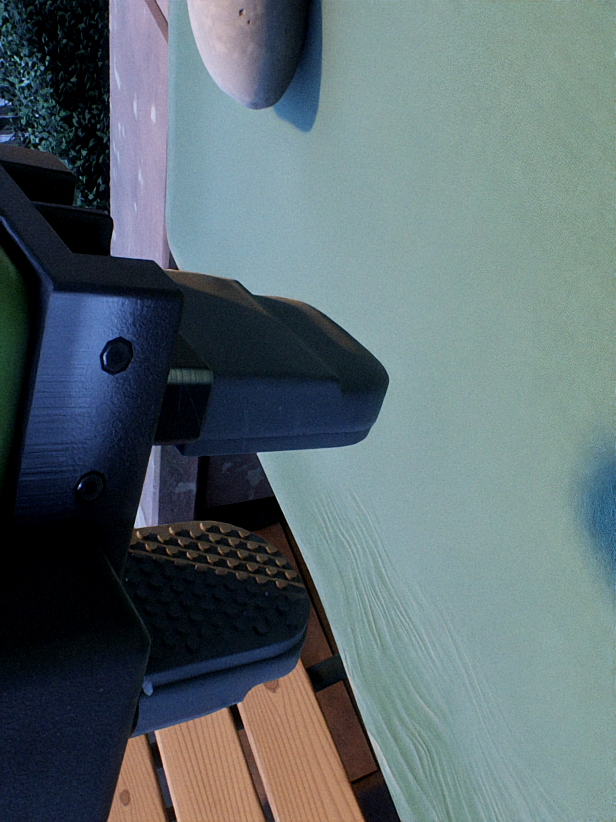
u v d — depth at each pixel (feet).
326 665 2.614
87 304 0.347
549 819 1.004
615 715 0.871
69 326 0.347
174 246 2.159
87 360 0.359
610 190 0.782
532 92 0.864
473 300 1.011
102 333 0.357
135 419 0.387
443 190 1.039
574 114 0.812
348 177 1.272
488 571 1.058
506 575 1.022
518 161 0.899
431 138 1.049
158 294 0.366
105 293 0.350
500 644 1.054
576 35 0.796
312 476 1.527
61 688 0.331
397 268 1.170
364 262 1.260
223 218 1.857
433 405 1.127
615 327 0.798
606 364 0.816
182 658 0.528
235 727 2.468
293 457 1.583
